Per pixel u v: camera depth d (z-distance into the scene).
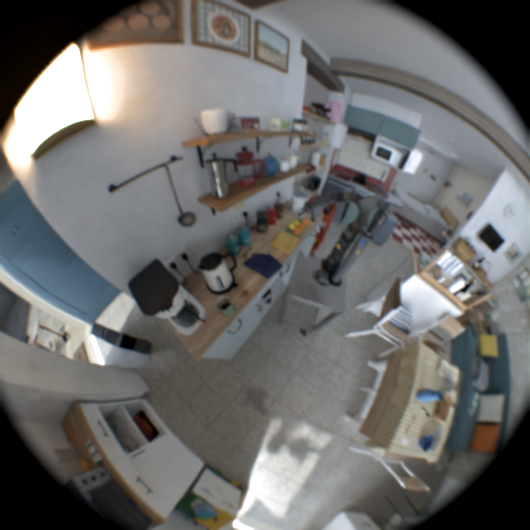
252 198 1.032
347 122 1.503
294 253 1.134
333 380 1.193
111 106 0.141
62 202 0.177
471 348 0.726
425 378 0.542
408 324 0.948
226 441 0.818
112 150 0.243
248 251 0.988
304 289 0.989
